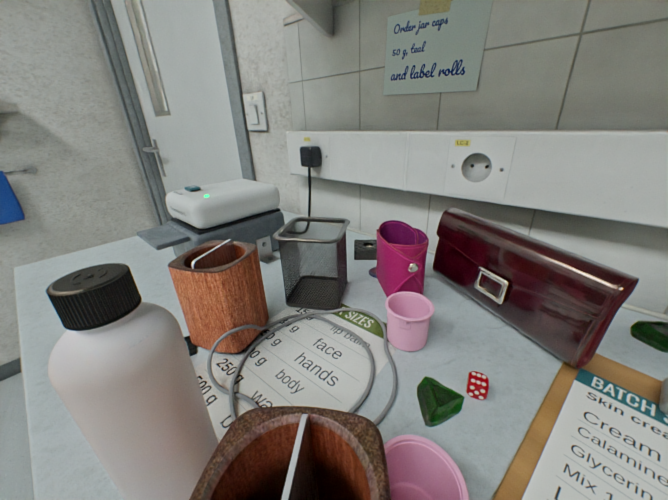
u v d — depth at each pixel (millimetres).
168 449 141
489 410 232
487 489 183
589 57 301
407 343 286
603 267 233
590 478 182
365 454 111
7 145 1219
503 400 240
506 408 234
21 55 1187
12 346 1386
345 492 136
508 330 318
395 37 427
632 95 290
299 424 118
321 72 539
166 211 1626
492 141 352
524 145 332
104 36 1281
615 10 280
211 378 255
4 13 1130
